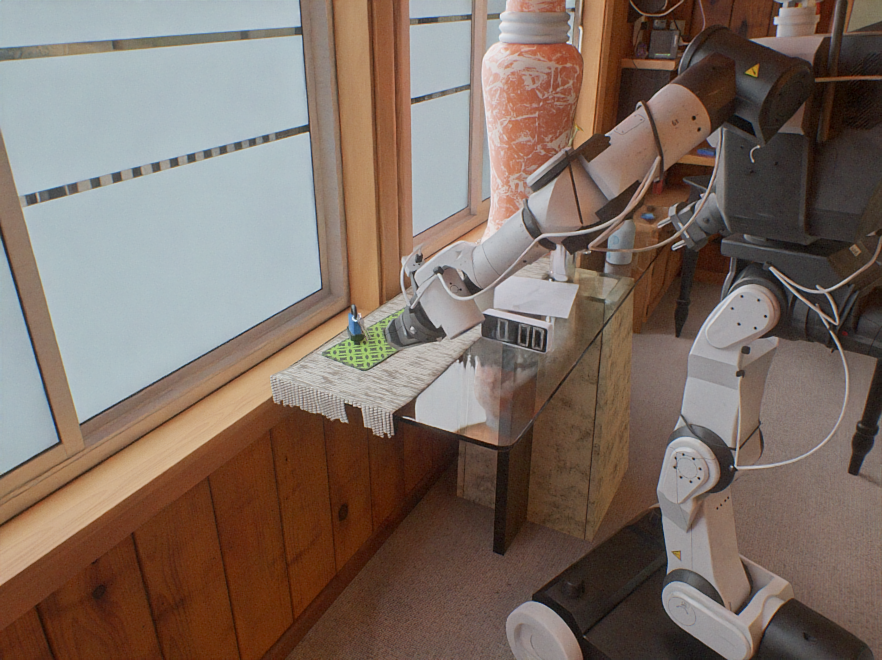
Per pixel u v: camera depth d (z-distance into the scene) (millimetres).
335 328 1716
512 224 976
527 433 1982
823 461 2438
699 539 1470
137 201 1246
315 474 1689
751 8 3313
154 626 1309
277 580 1640
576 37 2968
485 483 2187
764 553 2042
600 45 2953
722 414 1340
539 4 1779
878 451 2492
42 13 1032
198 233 1388
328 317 1763
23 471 1115
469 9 2174
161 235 1309
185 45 1267
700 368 1330
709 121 928
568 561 2010
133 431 1286
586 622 1588
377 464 1962
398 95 1636
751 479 2347
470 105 2316
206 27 1300
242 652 1575
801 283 1142
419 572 1970
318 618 1820
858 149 993
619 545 1799
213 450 1330
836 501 2249
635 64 3247
